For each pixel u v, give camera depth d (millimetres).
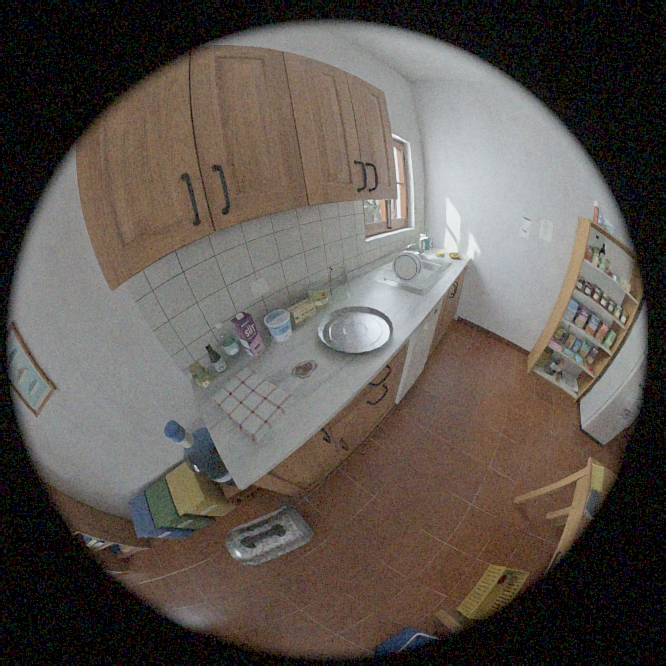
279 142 342
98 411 411
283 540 604
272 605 328
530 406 1087
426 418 1352
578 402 780
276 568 593
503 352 1657
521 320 1449
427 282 1179
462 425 1219
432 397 1485
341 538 773
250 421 583
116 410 496
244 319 724
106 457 432
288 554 688
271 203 443
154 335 591
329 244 1066
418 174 1357
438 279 1205
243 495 935
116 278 239
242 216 409
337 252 1137
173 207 278
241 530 629
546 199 584
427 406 1432
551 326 1023
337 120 387
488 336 1893
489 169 874
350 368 721
